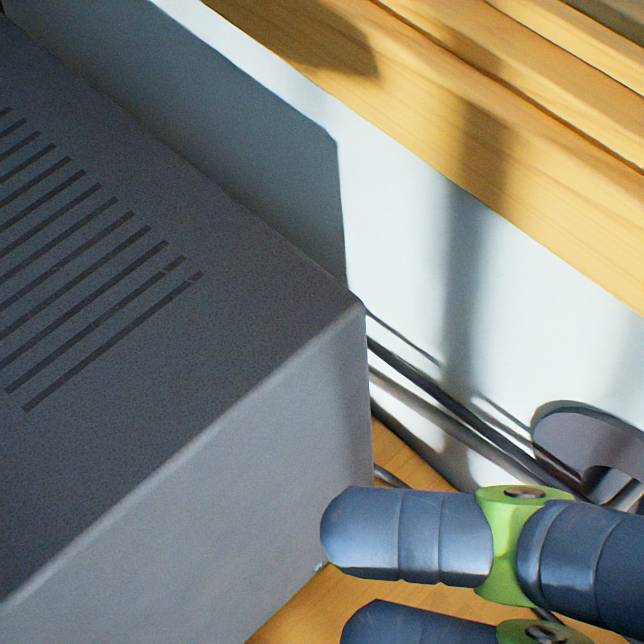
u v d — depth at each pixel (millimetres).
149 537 378
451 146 351
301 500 465
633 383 383
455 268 432
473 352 467
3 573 341
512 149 326
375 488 158
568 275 371
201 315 394
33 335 394
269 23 394
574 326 389
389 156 416
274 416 393
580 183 310
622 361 379
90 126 453
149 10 506
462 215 401
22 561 343
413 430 586
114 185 433
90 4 559
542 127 317
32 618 351
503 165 335
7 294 405
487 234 396
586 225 321
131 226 420
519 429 480
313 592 552
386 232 459
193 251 411
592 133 311
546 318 401
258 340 386
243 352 384
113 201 428
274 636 540
